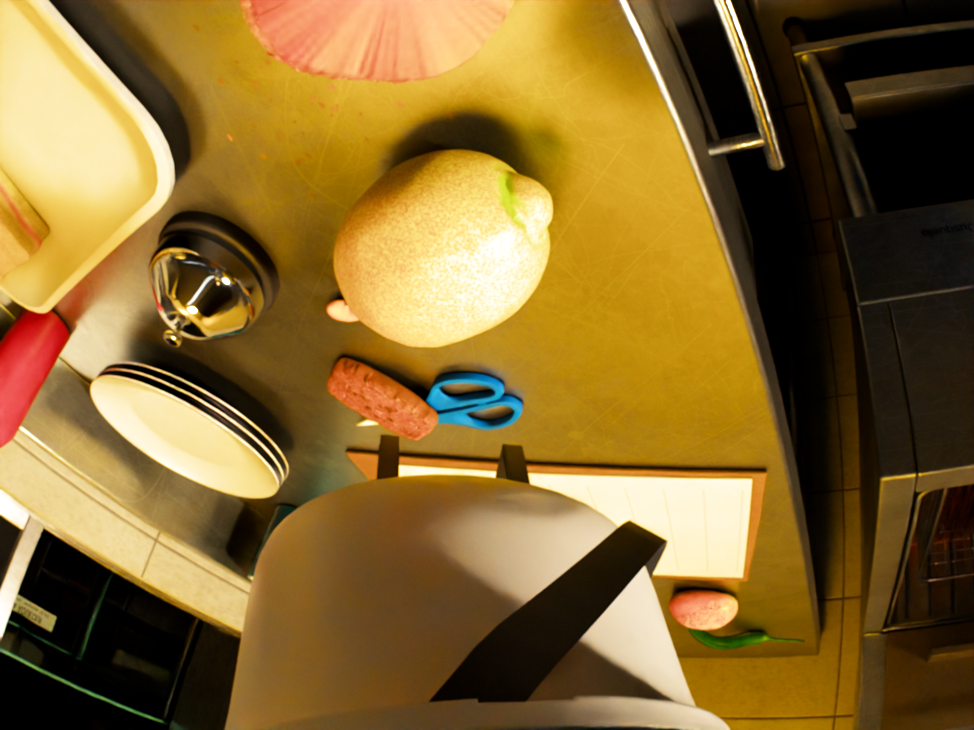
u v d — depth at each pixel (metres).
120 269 0.374
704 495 0.426
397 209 0.210
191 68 0.232
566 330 0.324
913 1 0.762
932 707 0.550
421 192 0.208
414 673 0.069
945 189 0.664
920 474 0.354
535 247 0.223
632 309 0.300
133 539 0.600
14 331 0.422
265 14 0.141
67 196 0.314
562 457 0.435
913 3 0.765
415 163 0.219
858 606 0.821
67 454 0.526
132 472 0.593
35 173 0.301
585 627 0.068
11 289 0.403
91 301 0.420
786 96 1.018
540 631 0.065
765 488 0.410
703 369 0.323
